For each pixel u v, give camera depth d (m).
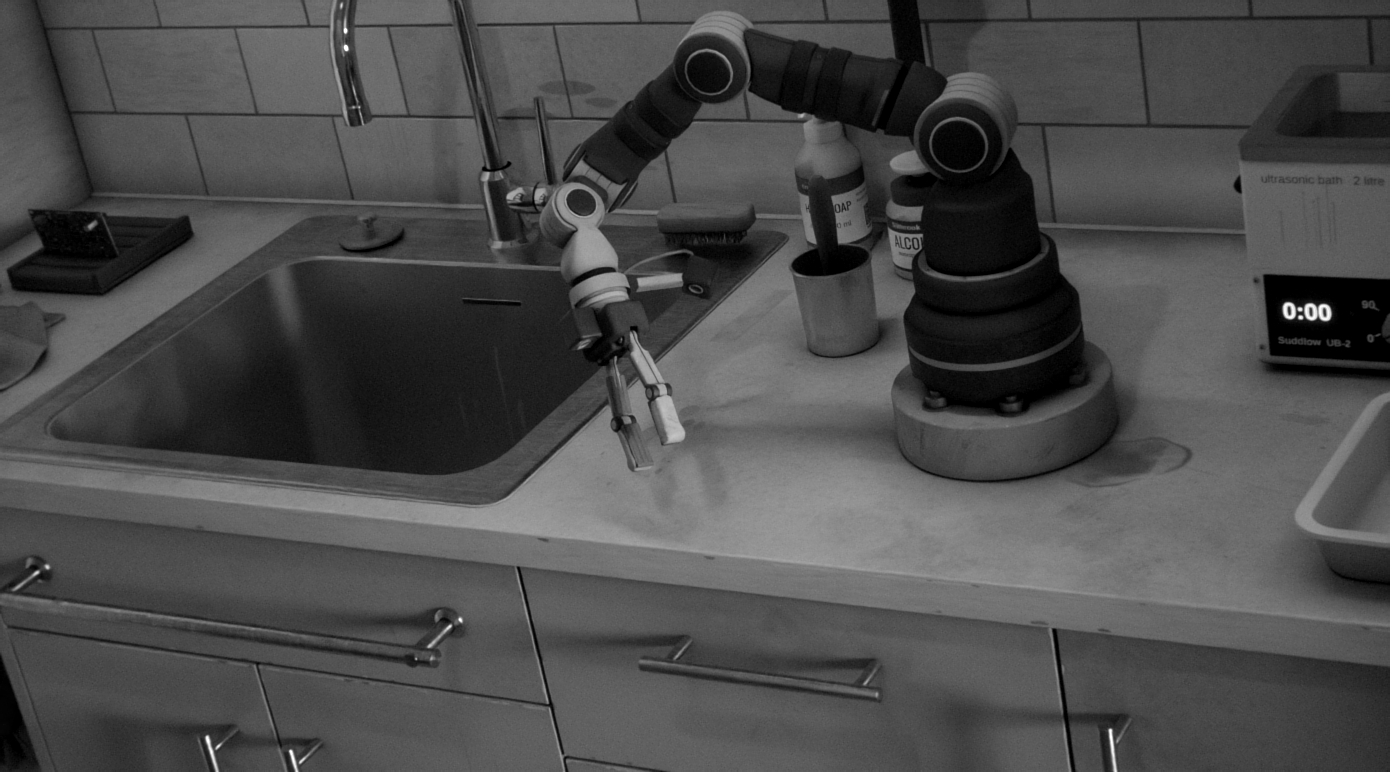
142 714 2.276
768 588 1.829
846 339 2.101
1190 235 2.219
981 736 1.827
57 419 2.280
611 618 1.945
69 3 2.729
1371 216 1.847
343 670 2.120
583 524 1.914
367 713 2.131
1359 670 1.650
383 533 1.990
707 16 1.854
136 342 2.407
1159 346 2.026
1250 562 1.699
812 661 1.869
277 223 2.657
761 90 1.836
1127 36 2.168
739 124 2.397
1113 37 2.175
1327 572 1.670
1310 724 1.688
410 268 2.486
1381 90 1.964
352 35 2.216
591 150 1.903
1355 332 1.895
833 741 1.897
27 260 2.608
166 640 2.211
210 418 2.460
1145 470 1.841
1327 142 1.845
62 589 2.245
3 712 2.491
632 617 1.934
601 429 2.061
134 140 2.780
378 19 2.541
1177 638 1.681
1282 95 1.949
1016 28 2.214
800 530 1.847
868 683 1.820
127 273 2.573
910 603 1.774
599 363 1.879
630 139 1.886
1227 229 2.208
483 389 2.505
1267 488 1.786
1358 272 1.873
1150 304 2.102
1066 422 1.851
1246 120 2.153
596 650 1.969
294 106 2.648
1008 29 2.218
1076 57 2.200
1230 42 2.127
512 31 2.470
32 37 2.754
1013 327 1.834
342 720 2.150
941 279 1.844
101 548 2.193
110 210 2.790
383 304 2.522
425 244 2.517
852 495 1.883
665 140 1.886
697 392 2.095
